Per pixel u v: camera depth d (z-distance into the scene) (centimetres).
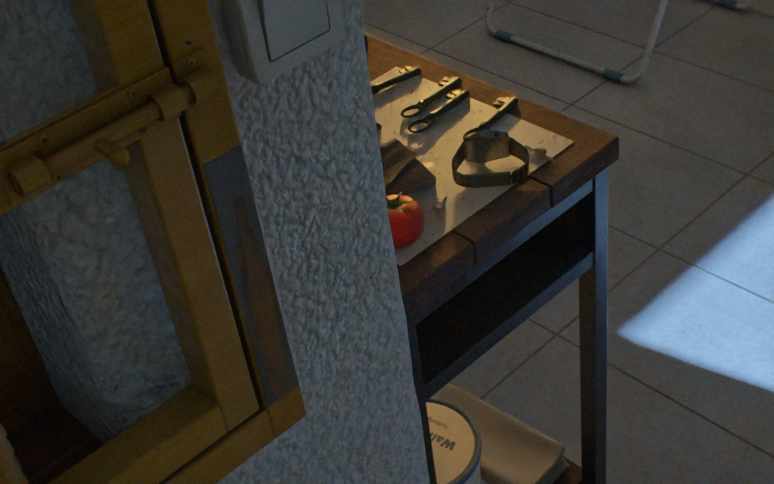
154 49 62.0
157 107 62.1
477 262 110.6
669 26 302.3
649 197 244.4
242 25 70.4
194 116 65.8
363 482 105.2
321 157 83.8
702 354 205.8
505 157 118.0
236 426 80.2
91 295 73.6
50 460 84.4
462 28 315.1
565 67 291.7
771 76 276.8
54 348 81.5
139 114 61.5
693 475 184.6
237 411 78.9
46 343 82.6
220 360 75.6
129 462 74.1
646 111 271.1
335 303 91.9
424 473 112.6
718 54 287.9
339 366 95.6
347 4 79.5
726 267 223.6
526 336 214.9
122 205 72.6
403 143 123.6
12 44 62.7
